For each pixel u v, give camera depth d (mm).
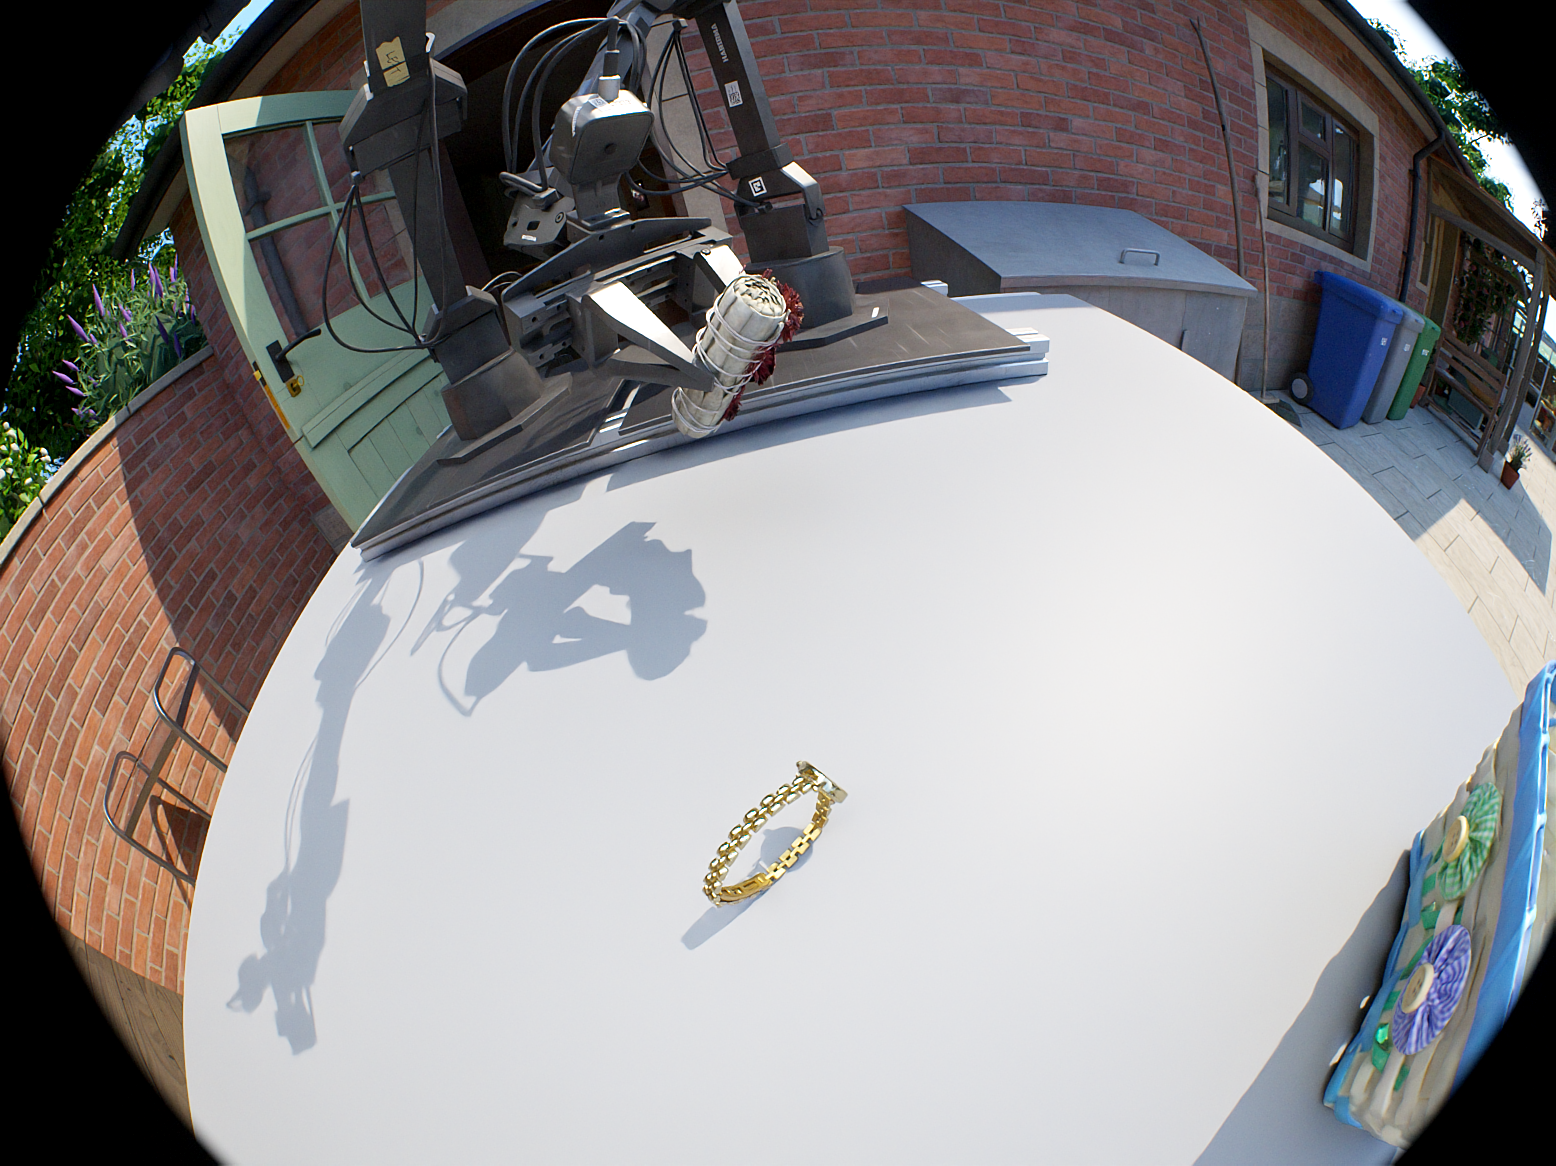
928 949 132
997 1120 77
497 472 389
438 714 249
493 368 438
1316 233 1139
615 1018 122
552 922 153
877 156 1118
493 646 285
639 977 136
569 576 322
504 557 363
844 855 164
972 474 316
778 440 399
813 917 148
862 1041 111
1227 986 81
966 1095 87
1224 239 1232
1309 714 139
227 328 764
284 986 89
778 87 923
